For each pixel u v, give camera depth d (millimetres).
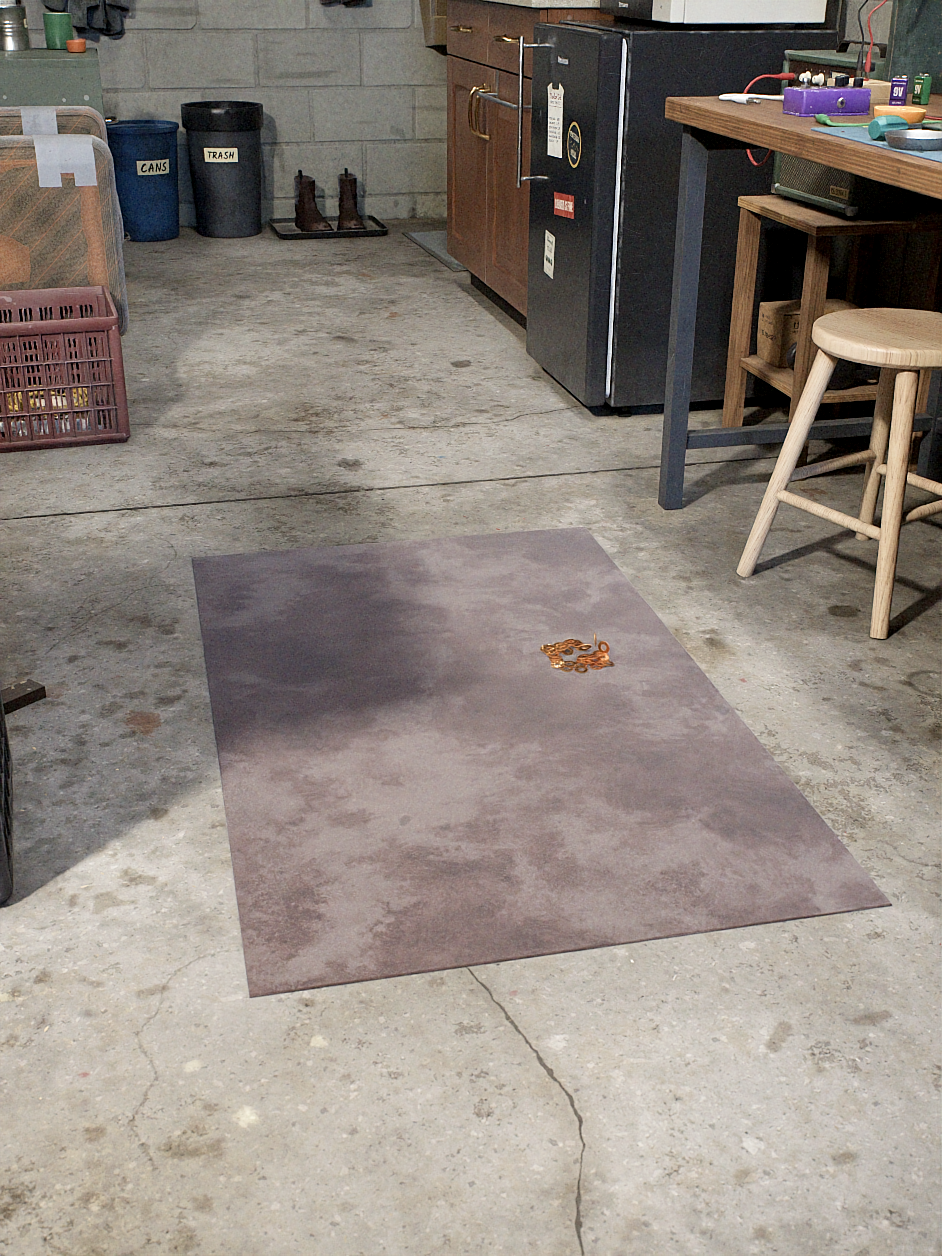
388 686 2124
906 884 1691
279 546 2622
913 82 2598
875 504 2624
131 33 5244
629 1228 1234
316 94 5491
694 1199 1263
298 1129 1333
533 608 2379
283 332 4067
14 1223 1233
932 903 1658
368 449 3131
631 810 1825
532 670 2175
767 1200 1263
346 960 1550
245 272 4803
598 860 1724
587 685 2133
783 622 2346
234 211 5310
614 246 3158
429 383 3607
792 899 1657
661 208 3137
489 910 1633
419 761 1930
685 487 2928
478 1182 1278
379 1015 1476
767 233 3224
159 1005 1487
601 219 3113
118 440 3149
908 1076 1403
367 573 2506
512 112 3767
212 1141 1319
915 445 3003
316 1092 1376
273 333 4055
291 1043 1437
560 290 3381
